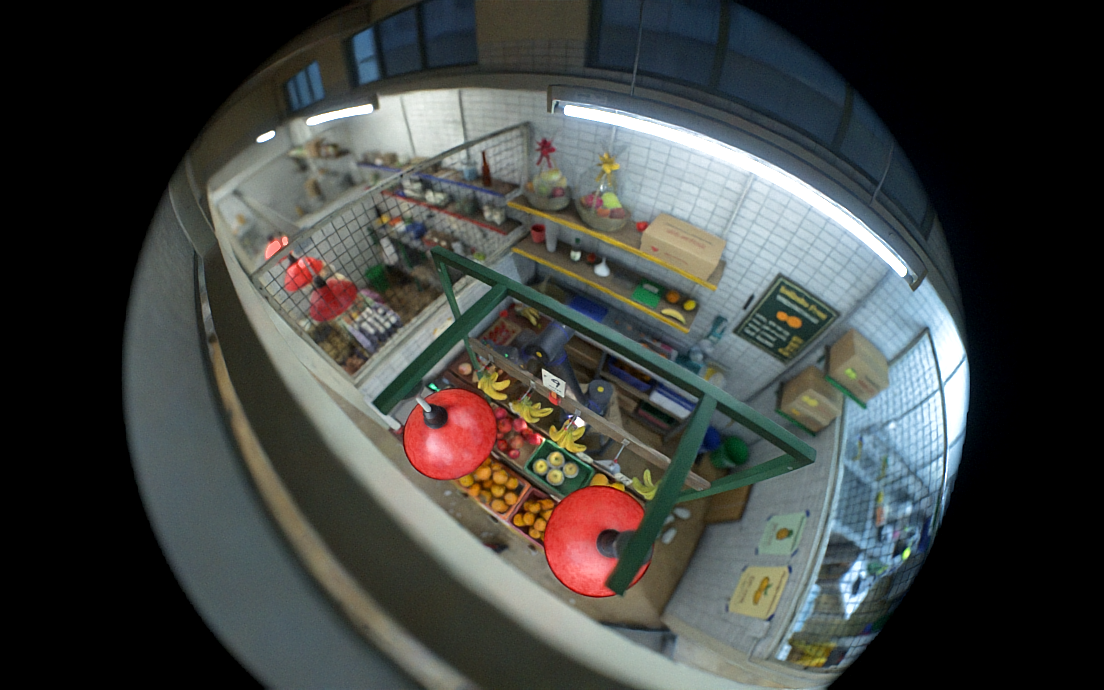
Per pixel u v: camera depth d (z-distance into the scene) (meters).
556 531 0.688
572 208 1.525
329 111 1.189
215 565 0.074
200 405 0.172
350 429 0.377
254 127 2.120
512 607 0.192
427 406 0.682
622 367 2.246
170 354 0.150
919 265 0.338
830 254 0.945
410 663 1.567
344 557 0.192
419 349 1.655
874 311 0.922
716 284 1.225
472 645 0.165
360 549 0.197
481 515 2.240
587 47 0.873
